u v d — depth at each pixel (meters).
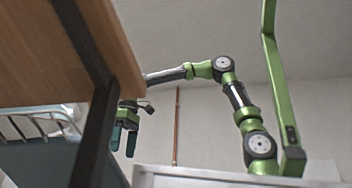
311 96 2.706
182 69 1.251
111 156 0.998
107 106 0.677
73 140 0.976
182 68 1.254
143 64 3.059
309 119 2.572
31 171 1.105
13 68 0.784
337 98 2.627
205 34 2.747
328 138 2.427
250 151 0.951
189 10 2.640
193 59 2.923
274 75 0.897
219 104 2.911
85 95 0.796
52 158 1.035
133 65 0.724
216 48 2.811
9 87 0.827
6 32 0.720
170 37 2.827
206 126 2.794
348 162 2.273
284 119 0.799
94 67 0.676
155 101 3.145
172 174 0.689
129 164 2.753
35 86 0.808
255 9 2.535
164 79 1.252
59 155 1.018
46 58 0.745
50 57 0.741
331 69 2.736
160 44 2.889
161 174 0.694
